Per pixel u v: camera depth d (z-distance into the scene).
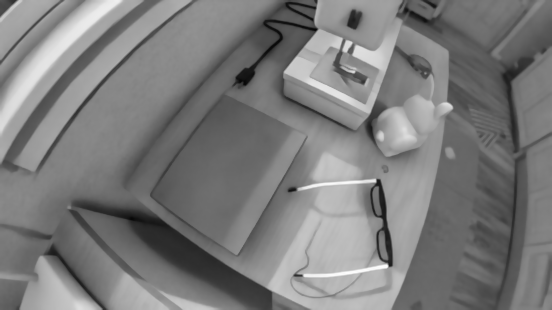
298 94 0.387
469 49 1.732
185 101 0.429
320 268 0.314
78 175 0.252
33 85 0.126
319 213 0.346
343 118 0.378
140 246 0.308
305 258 0.319
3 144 0.112
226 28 0.417
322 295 0.298
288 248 0.324
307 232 0.334
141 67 0.282
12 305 0.151
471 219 1.069
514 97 1.384
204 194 0.293
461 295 0.897
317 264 0.316
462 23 1.738
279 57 0.467
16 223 0.162
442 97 0.455
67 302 0.141
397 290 0.299
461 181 1.157
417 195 0.361
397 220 0.344
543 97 1.001
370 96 0.346
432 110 0.294
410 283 0.936
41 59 0.138
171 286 0.249
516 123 1.358
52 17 0.151
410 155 0.391
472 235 1.031
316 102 0.380
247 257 0.316
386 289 0.301
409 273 0.956
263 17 0.521
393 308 0.889
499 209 1.093
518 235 0.965
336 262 0.318
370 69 0.369
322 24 0.264
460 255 0.984
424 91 0.294
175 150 0.376
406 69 0.480
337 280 0.307
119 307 0.176
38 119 0.156
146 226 0.437
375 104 0.431
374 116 0.419
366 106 0.338
